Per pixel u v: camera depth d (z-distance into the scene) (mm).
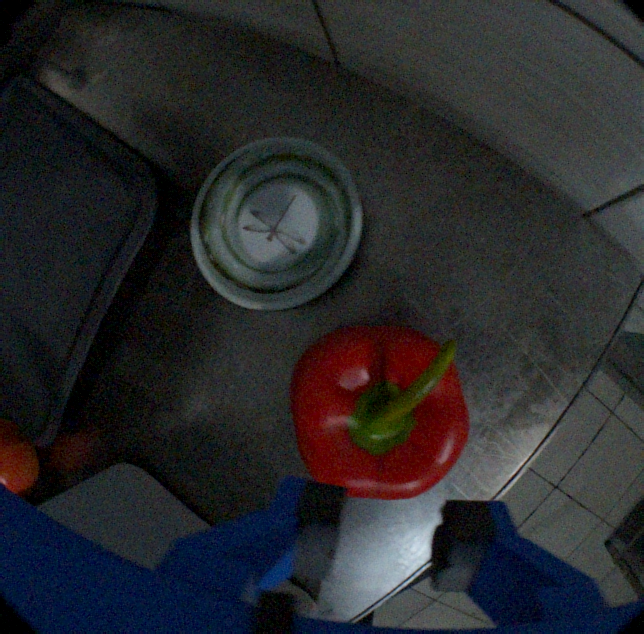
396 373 155
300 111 217
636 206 149
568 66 104
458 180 201
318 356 157
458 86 177
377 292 213
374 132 209
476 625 1050
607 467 953
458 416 148
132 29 243
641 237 168
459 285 204
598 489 960
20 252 269
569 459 984
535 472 1008
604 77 93
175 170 235
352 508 220
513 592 53
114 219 243
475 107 187
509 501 1027
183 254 235
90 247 248
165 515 217
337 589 225
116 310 248
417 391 131
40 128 264
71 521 166
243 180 213
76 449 266
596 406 963
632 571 719
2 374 272
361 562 221
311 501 72
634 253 190
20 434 262
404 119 205
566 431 986
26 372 272
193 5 229
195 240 208
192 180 232
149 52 239
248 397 230
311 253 209
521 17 96
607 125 117
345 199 197
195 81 230
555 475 994
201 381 236
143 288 242
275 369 226
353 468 147
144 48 240
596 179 161
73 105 257
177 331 238
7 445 234
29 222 266
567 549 981
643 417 923
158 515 213
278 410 226
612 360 882
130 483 222
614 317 185
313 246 209
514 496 1023
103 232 245
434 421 149
